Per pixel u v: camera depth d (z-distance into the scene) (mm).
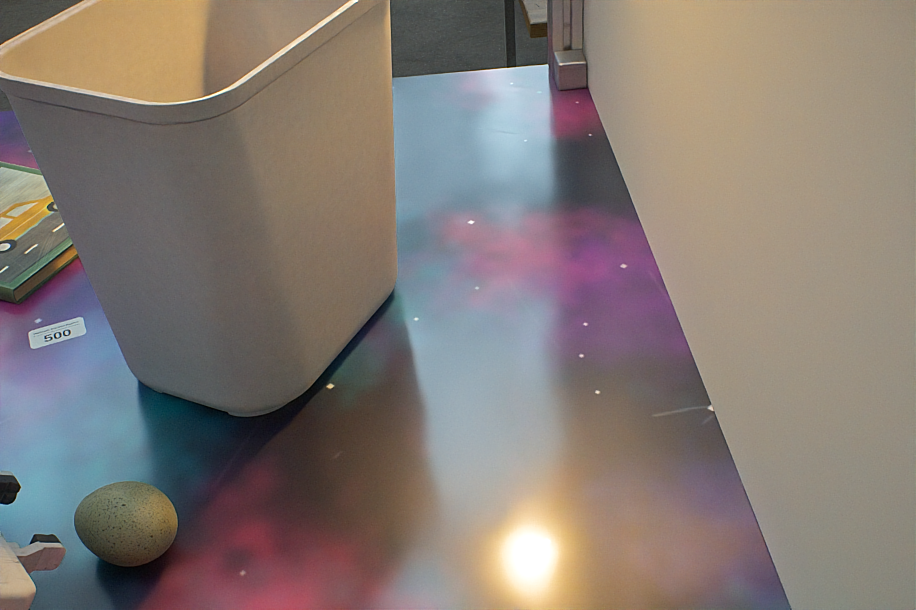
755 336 741
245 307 810
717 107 781
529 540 777
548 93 1347
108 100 699
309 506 814
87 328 1006
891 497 537
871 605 576
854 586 599
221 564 773
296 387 887
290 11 950
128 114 701
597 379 912
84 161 758
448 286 1030
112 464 861
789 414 684
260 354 844
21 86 729
